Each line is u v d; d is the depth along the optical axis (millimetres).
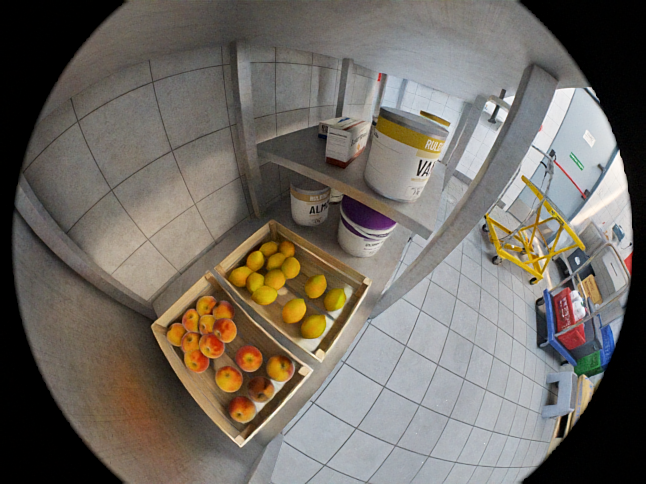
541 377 344
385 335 654
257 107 465
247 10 90
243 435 202
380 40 209
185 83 240
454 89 459
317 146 520
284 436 374
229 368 320
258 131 535
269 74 405
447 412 409
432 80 485
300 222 688
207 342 324
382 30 154
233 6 71
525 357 482
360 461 312
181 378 244
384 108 269
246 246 519
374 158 340
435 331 661
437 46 143
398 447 339
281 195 864
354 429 407
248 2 71
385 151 304
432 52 180
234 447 208
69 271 118
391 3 67
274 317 463
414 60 289
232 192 600
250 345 372
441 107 1395
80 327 95
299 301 453
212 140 416
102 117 115
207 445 160
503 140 121
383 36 182
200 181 460
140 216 327
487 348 576
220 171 506
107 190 209
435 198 401
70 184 106
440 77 367
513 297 768
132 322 290
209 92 309
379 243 569
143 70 131
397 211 346
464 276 866
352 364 576
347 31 191
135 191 285
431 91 1335
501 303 743
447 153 914
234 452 190
